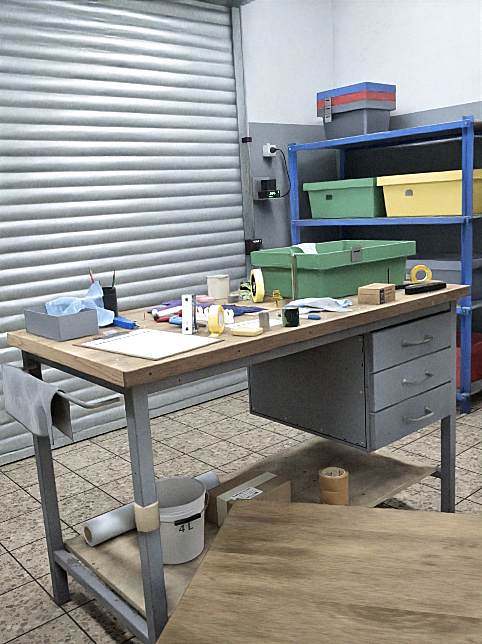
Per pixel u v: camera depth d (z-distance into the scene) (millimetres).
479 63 3659
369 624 1163
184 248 3732
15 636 1869
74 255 3266
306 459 2495
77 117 3195
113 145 3345
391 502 2536
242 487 2063
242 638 1146
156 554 1476
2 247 3020
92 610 1968
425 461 2900
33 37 3010
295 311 1667
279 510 1609
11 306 3079
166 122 3541
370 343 1933
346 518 1549
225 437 3349
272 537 1483
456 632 1128
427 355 2132
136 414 1398
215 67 3720
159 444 3307
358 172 4457
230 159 3870
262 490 2034
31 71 3022
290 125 4253
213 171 3798
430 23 3849
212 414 3726
